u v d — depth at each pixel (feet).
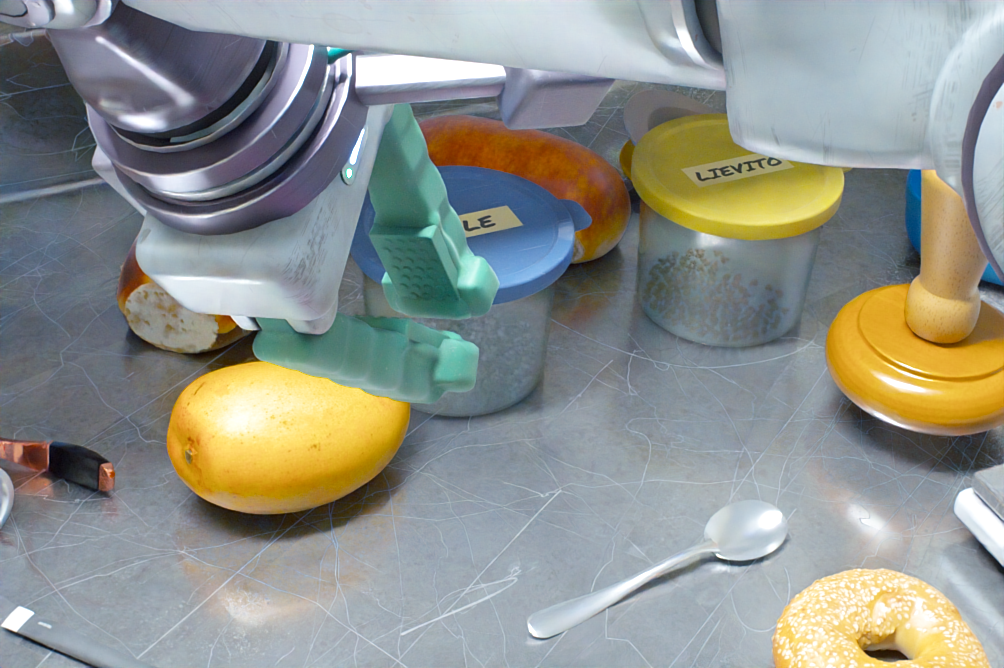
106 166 1.607
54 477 2.705
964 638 2.445
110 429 2.800
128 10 1.351
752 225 2.869
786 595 2.593
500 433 2.844
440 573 2.590
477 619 2.522
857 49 0.983
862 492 2.780
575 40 1.111
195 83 1.389
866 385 2.789
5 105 3.178
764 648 2.508
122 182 1.540
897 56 0.973
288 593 2.542
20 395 2.853
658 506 2.729
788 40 0.999
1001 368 2.790
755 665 2.482
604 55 1.116
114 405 2.846
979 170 0.954
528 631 2.510
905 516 2.742
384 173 1.796
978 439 2.898
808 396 2.962
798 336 3.092
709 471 2.800
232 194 1.488
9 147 3.227
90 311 3.038
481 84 1.504
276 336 1.646
